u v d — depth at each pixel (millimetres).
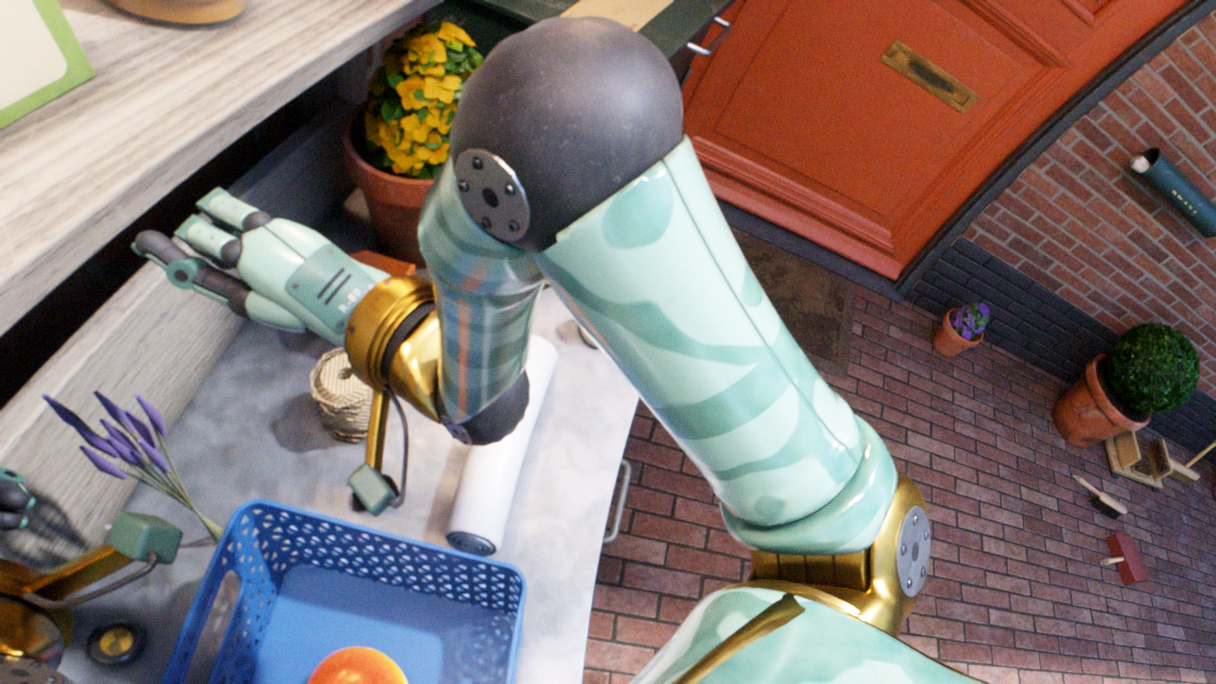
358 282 132
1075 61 1553
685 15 563
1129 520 2896
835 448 224
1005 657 1994
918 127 1656
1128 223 2123
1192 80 1605
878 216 1944
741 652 191
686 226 134
